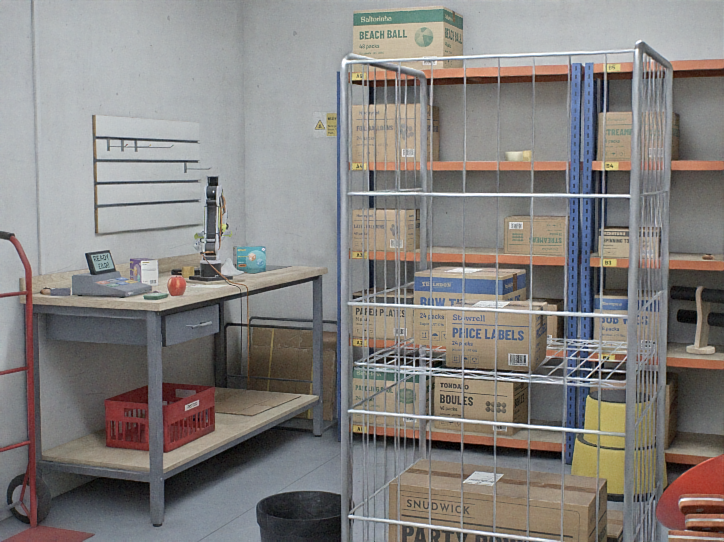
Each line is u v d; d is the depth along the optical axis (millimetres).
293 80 6021
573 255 5081
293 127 6045
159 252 5378
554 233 5158
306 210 6058
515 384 5326
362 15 5400
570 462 5169
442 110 5724
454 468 3247
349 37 5880
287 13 6000
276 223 6132
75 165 4734
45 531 4207
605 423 4653
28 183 4450
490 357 2954
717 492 1238
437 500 3047
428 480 3123
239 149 6107
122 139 5043
